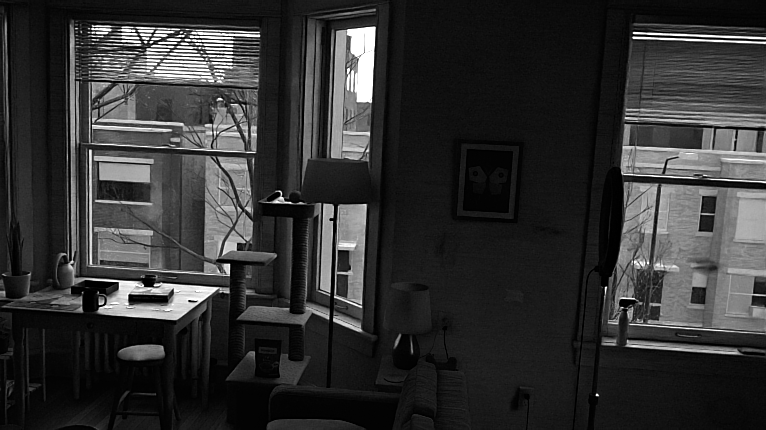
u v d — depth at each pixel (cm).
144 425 397.6
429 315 338.6
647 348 348.3
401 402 268.8
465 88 344.2
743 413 353.3
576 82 339.4
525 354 358.9
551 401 360.9
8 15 420.3
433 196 352.4
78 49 436.2
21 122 430.8
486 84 343.1
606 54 334.6
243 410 391.5
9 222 439.1
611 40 333.6
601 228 264.3
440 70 344.1
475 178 348.0
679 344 356.7
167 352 355.7
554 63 339.1
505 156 345.3
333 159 368.6
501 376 361.4
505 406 363.3
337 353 398.5
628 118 342.0
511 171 346.0
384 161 359.3
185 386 455.3
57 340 460.8
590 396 257.7
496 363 360.8
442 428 236.3
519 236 351.3
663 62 336.5
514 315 356.7
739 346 358.8
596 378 256.9
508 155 345.1
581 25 335.8
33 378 455.7
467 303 358.0
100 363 441.3
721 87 336.2
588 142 342.5
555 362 358.1
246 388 375.3
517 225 350.7
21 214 437.8
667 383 354.6
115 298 382.9
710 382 352.7
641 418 358.0
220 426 392.6
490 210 349.5
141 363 371.0
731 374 349.4
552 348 357.3
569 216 347.9
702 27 344.1
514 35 339.0
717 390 352.9
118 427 393.5
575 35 336.6
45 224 449.6
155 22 428.0
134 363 370.7
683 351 346.9
